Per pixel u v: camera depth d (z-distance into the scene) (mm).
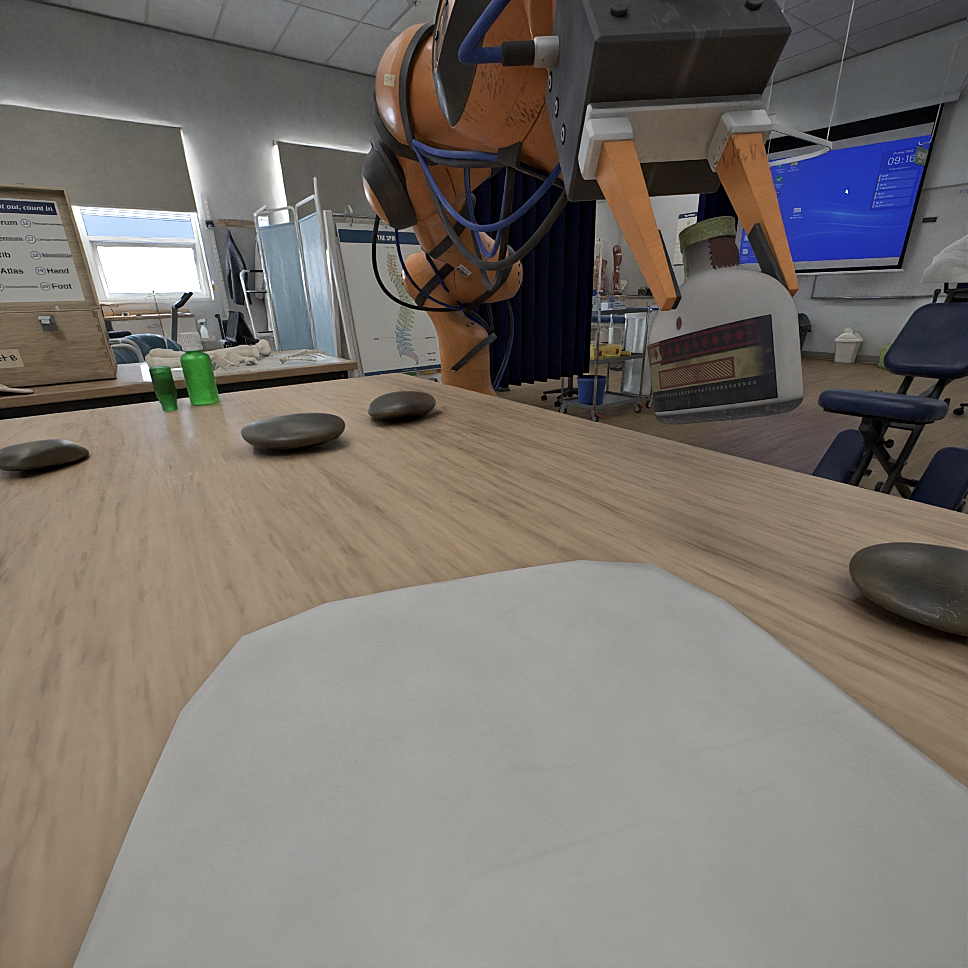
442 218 503
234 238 5785
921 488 1861
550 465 361
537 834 112
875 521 262
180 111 5193
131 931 97
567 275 3287
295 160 5851
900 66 5667
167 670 171
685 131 198
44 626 196
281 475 356
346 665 165
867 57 5880
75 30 4607
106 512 302
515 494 311
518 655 167
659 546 243
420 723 141
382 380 747
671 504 290
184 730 142
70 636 189
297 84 5711
